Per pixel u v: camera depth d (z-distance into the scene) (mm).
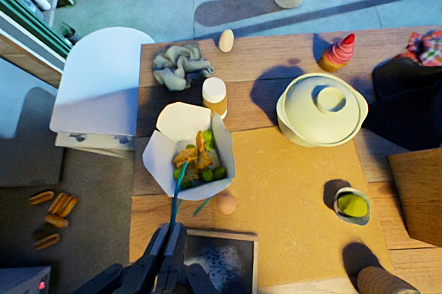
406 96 359
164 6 1488
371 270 295
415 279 309
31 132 933
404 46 415
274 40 427
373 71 402
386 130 368
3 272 983
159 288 94
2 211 1138
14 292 824
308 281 311
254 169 358
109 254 1068
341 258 318
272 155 363
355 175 350
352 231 328
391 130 368
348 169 353
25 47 813
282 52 419
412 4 1437
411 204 317
